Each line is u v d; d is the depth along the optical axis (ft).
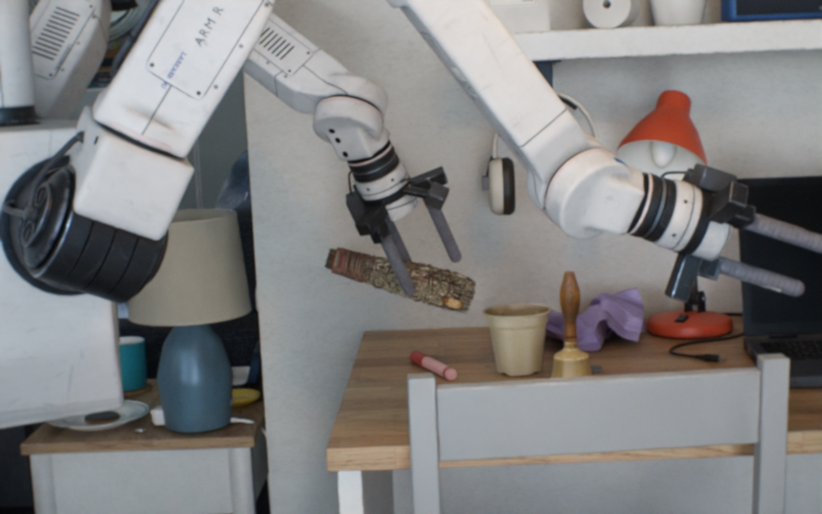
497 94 4.061
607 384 4.468
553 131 4.126
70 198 3.932
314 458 7.336
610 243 7.125
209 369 7.578
